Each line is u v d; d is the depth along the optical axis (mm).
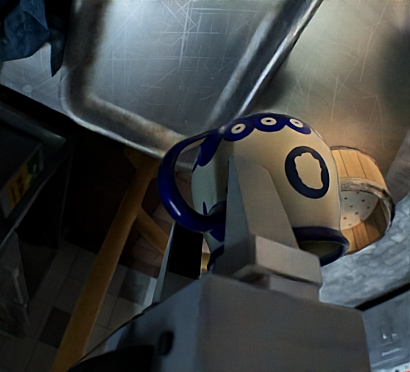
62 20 224
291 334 59
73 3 209
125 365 62
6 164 1020
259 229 88
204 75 263
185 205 119
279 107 274
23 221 1687
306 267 78
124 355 63
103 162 1541
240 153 136
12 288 987
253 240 75
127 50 256
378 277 1923
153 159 1388
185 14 225
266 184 115
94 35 245
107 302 1909
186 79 269
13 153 1066
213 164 144
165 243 1298
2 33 242
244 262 73
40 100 312
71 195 1804
